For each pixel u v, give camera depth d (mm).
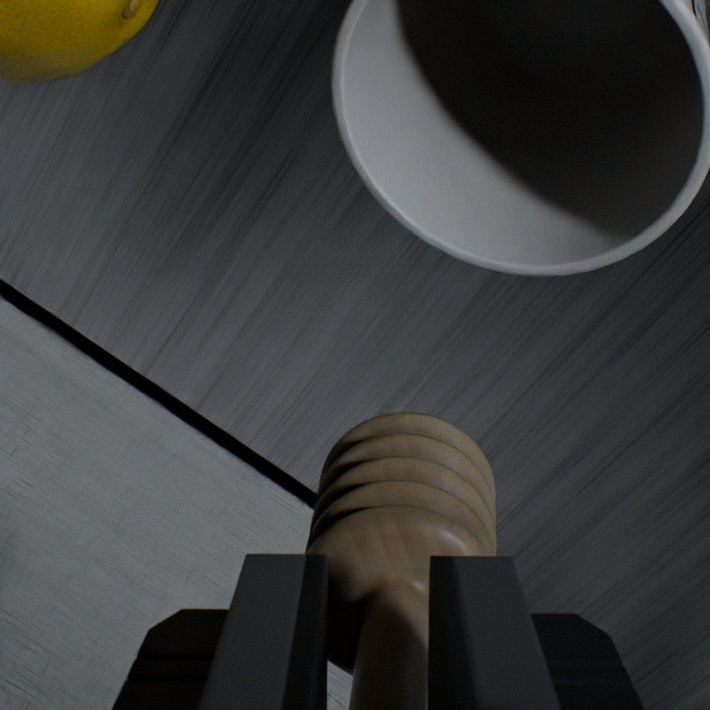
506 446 326
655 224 220
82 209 328
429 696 119
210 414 351
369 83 234
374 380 328
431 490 145
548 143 257
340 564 140
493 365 315
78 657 306
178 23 293
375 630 132
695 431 307
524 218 242
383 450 155
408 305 313
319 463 348
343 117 228
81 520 329
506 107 262
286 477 369
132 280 335
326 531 141
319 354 329
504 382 316
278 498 363
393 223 303
